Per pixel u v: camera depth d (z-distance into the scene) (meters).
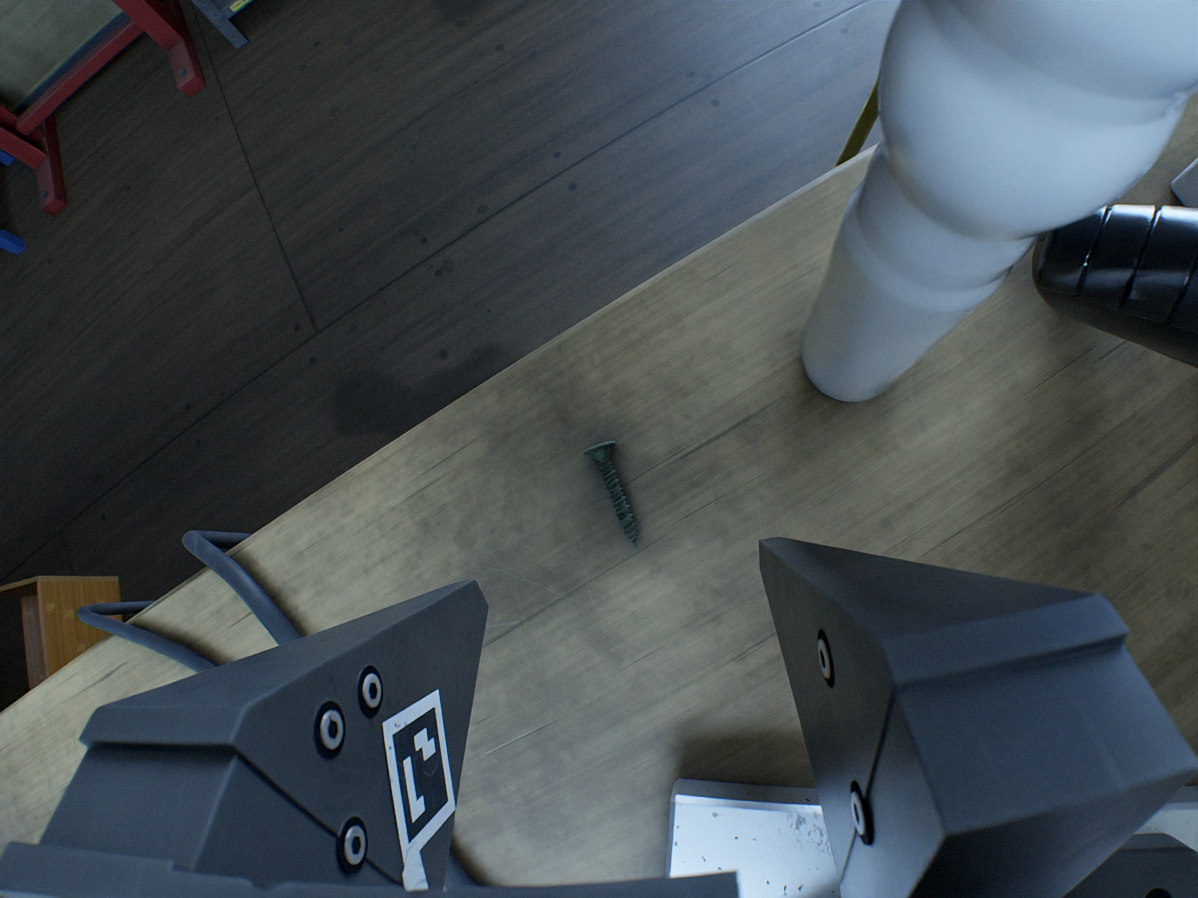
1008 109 0.057
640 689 0.177
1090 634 0.054
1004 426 0.171
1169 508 0.158
